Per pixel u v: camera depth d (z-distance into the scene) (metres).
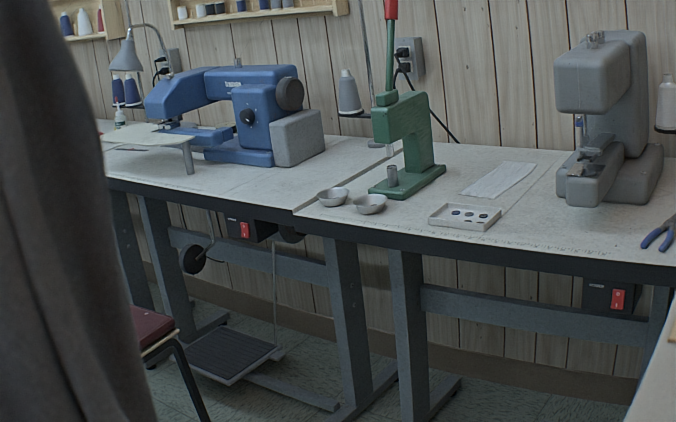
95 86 2.746
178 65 2.324
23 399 0.364
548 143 1.540
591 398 1.604
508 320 1.421
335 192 1.419
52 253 0.387
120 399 0.477
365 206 1.340
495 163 1.476
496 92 1.599
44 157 0.430
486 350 1.818
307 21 1.922
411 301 1.543
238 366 1.933
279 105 1.704
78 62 2.790
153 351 1.556
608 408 1.543
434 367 1.956
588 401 1.604
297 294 2.276
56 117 0.420
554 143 1.529
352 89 1.753
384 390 1.861
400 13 1.715
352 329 1.712
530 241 1.061
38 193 0.429
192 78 1.861
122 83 2.441
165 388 2.043
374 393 1.819
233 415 1.865
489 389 1.789
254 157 1.722
